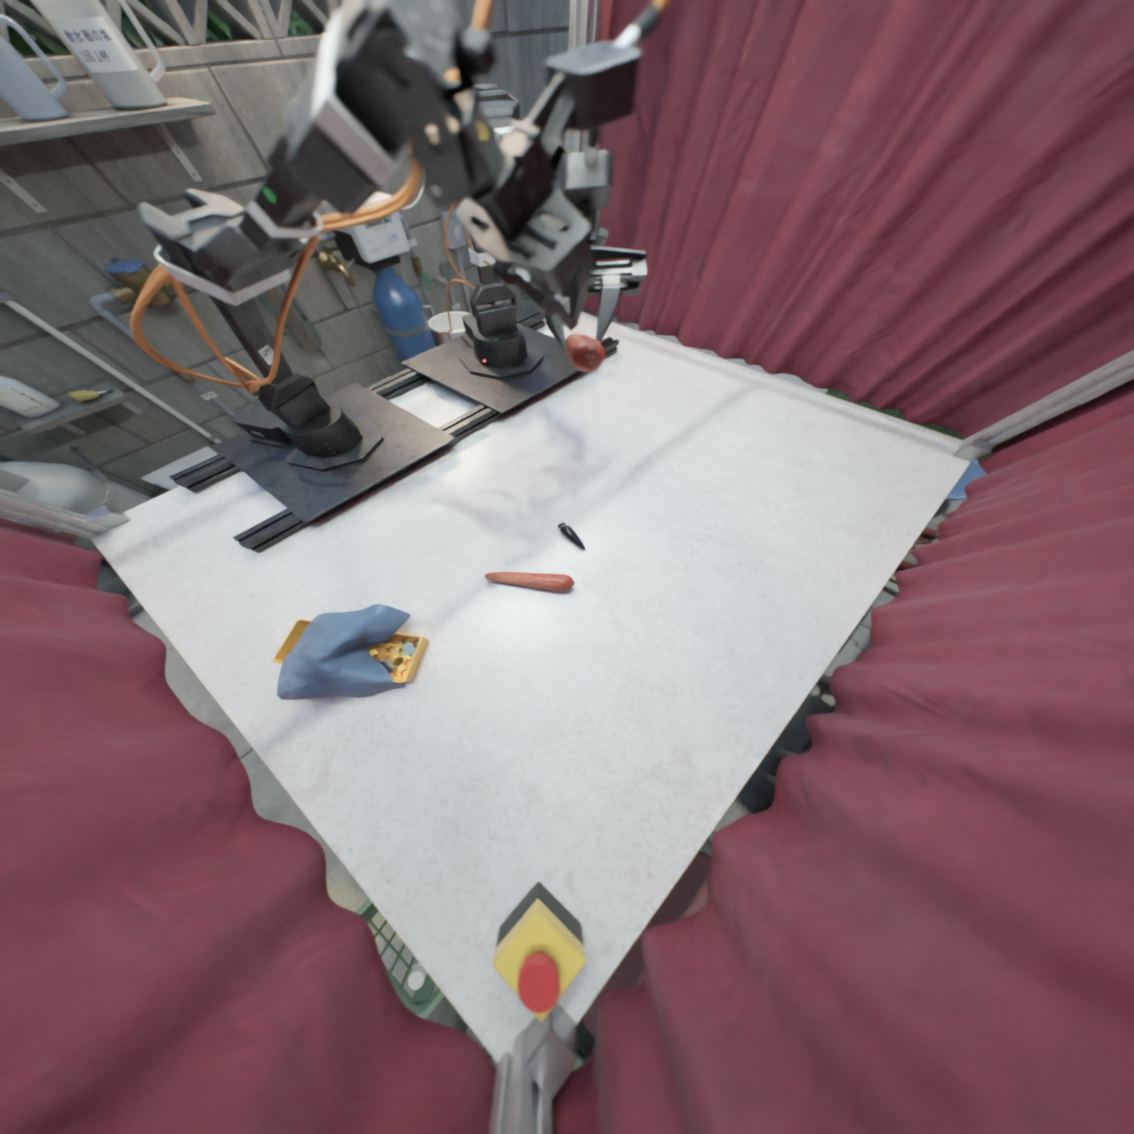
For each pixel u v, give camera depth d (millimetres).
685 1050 262
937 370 705
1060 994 183
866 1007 219
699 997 297
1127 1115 146
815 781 389
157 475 1210
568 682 509
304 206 264
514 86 1161
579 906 386
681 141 670
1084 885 203
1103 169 450
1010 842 243
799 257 697
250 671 525
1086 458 503
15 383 879
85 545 1063
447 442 716
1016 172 487
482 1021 344
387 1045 313
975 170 511
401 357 1433
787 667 515
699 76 593
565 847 412
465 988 356
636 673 514
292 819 974
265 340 471
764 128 587
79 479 996
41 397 924
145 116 702
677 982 312
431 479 721
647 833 418
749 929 314
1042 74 433
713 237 757
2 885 243
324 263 1112
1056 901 201
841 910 275
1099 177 455
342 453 691
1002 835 250
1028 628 354
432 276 1440
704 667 517
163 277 337
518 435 786
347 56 168
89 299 912
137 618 1294
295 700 502
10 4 624
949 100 479
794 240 671
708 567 604
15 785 291
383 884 398
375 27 155
